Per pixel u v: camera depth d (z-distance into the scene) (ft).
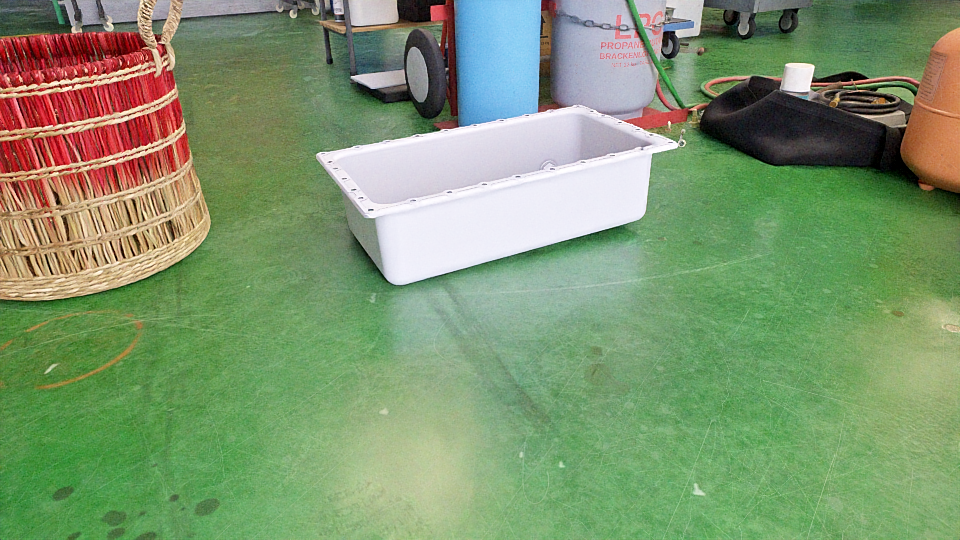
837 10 12.425
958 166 3.945
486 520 1.978
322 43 10.154
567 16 5.252
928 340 2.767
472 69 5.165
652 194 4.299
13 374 2.682
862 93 5.285
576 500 2.039
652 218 3.954
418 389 2.542
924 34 9.755
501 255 3.419
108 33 3.732
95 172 3.023
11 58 3.641
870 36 9.697
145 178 3.228
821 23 10.971
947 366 2.606
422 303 3.119
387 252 3.123
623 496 2.050
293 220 4.035
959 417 2.341
